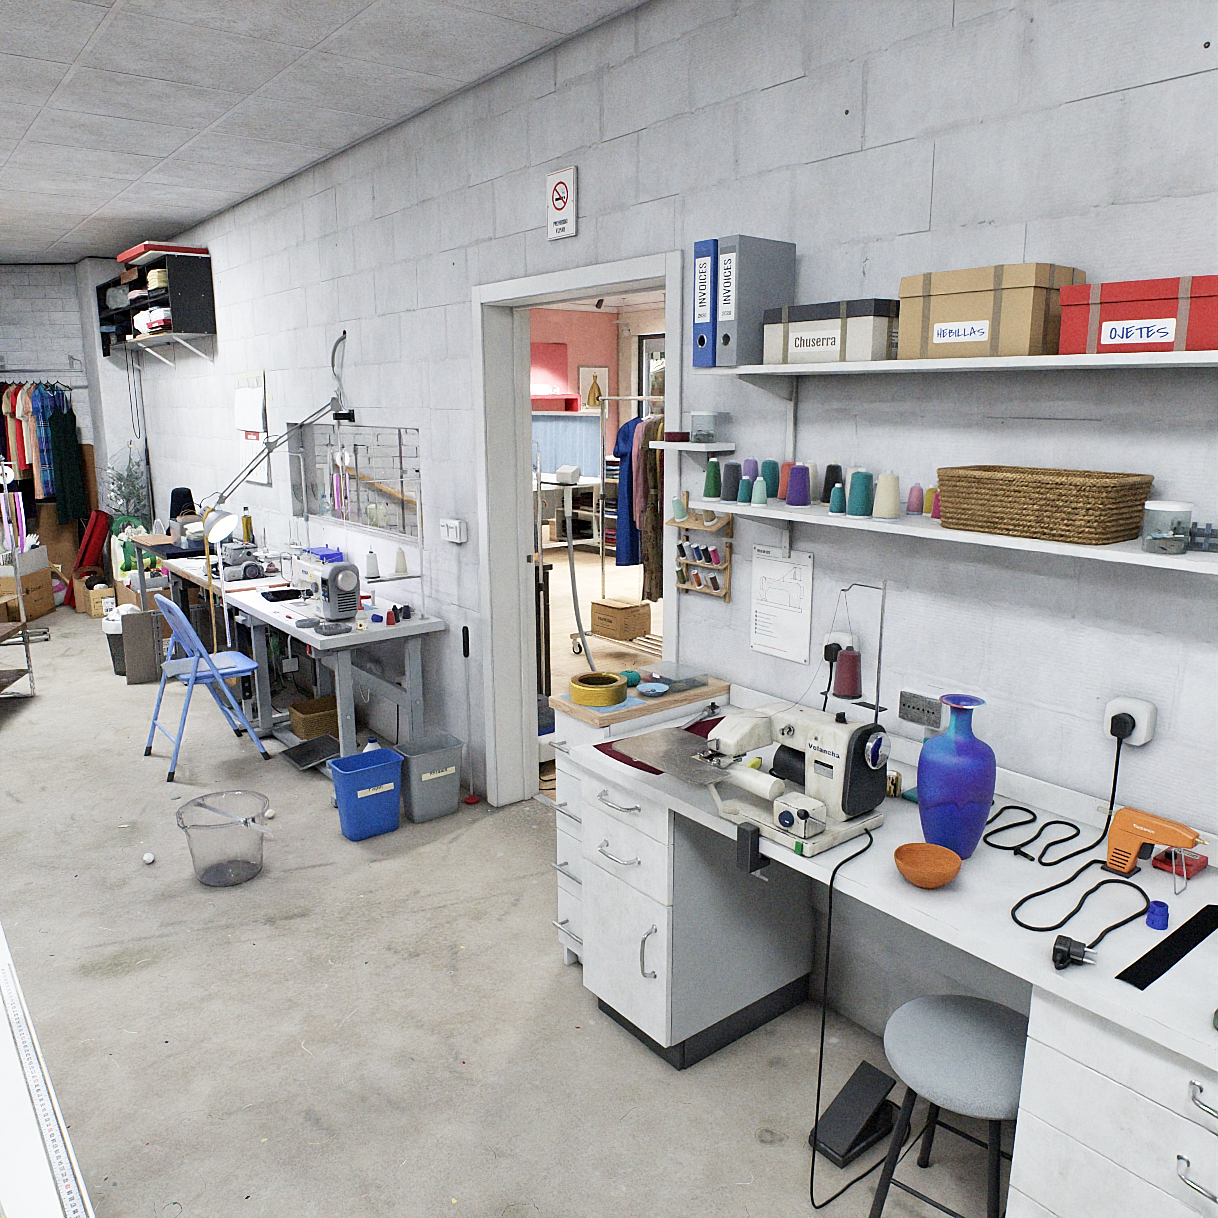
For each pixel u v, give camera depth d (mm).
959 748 1820
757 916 2550
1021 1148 1637
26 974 2878
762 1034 2611
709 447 2641
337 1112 2323
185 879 3463
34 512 8014
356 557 4896
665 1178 2123
